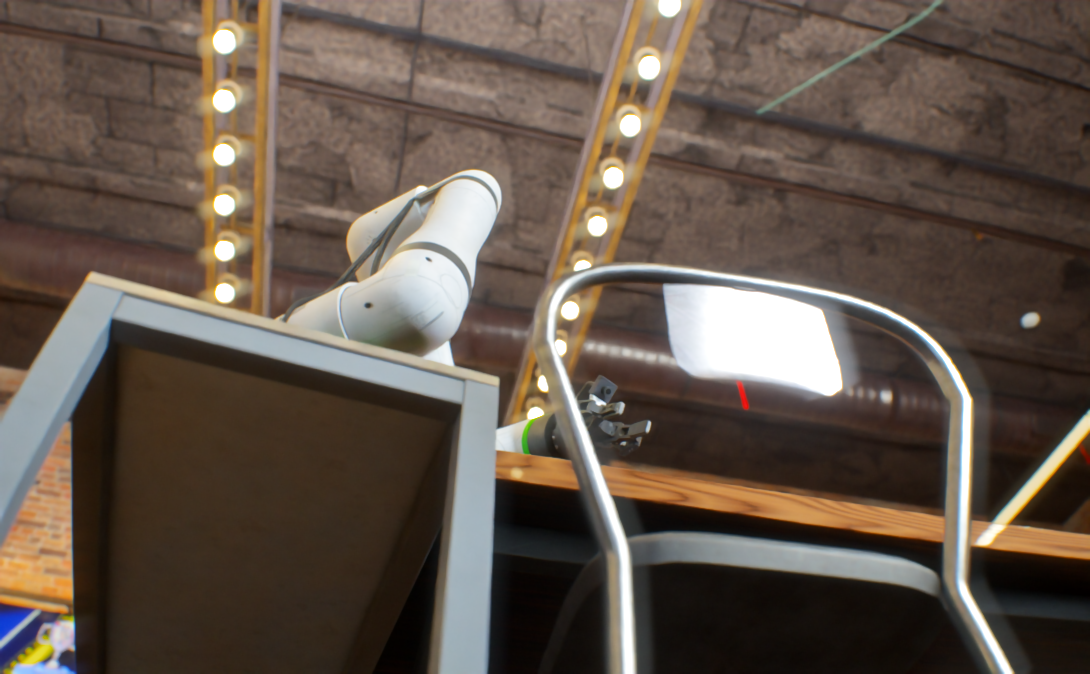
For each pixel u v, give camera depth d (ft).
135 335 2.707
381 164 19.975
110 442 3.146
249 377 2.993
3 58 18.086
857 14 17.726
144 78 18.527
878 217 21.156
